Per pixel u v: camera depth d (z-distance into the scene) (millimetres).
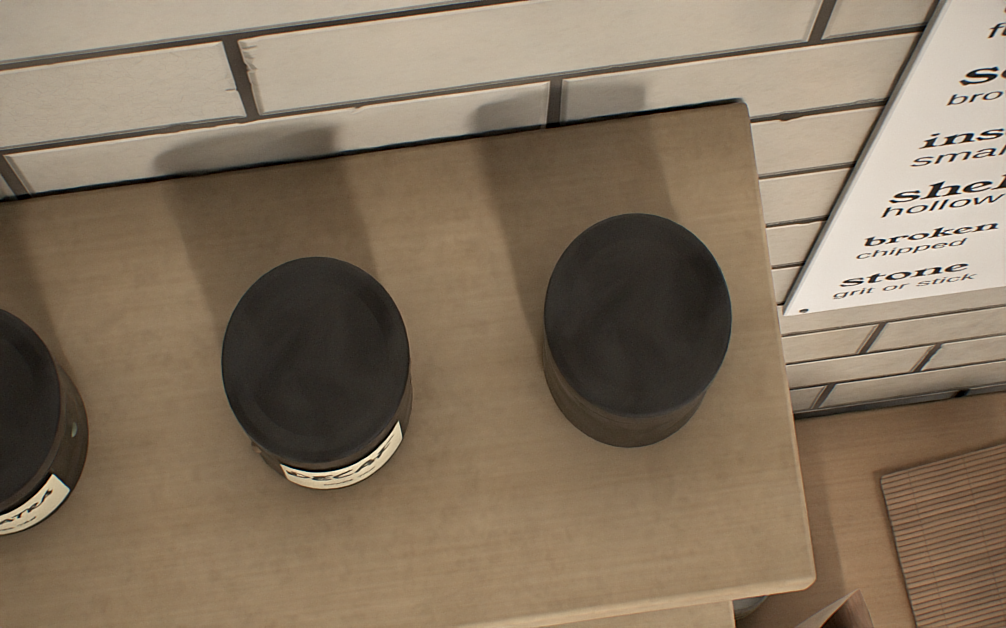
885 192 1085
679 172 930
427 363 912
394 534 896
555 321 846
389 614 889
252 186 930
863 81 942
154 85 832
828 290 1267
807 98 953
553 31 835
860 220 1129
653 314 847
